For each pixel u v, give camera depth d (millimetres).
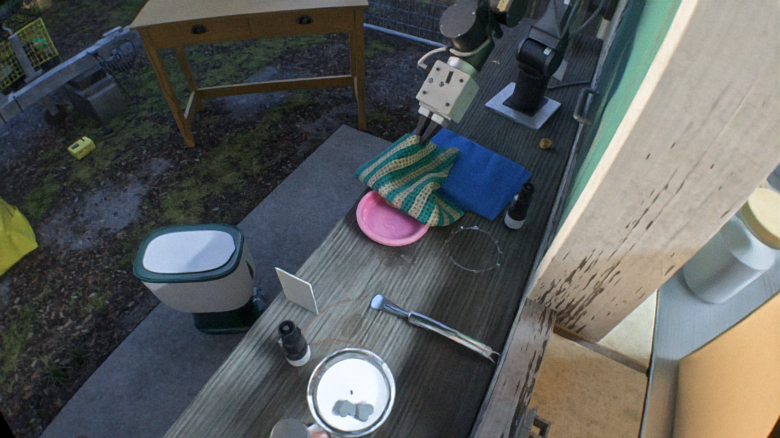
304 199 1895
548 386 473
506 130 821
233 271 1150
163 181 1951
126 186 1920
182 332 1423
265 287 1568
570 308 490
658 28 373
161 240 1200
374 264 588
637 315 539
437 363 491
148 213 1805
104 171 1991
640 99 296
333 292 554
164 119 2305
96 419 1183
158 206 1837
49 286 1511
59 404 1194
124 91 2519
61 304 1461
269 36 1753
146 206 1834
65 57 2889
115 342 1376
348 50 2925
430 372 483
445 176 649
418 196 591
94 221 1760
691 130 274
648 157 307
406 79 2666
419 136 640
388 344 506
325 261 589
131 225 1753
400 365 488
